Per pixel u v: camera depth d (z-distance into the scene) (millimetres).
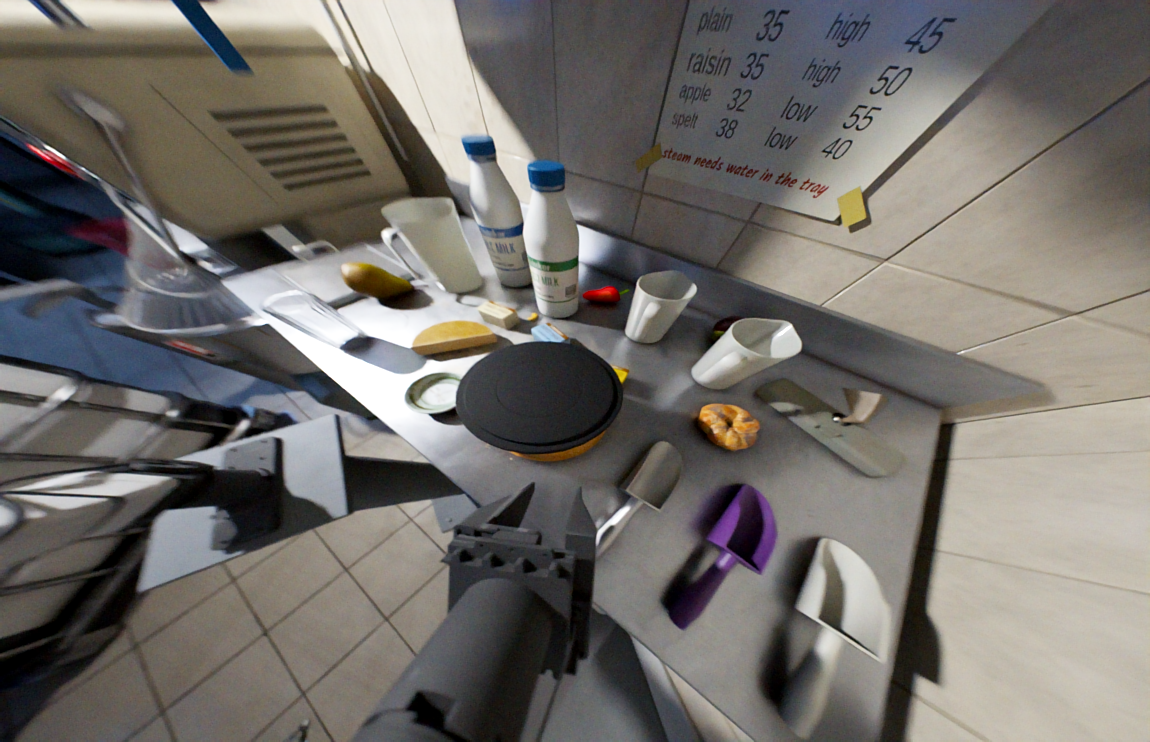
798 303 373
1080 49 164
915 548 313
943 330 316
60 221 1758
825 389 389
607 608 232
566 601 120
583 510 172
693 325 460
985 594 244
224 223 495
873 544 271
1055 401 310
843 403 375
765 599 241
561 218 290
